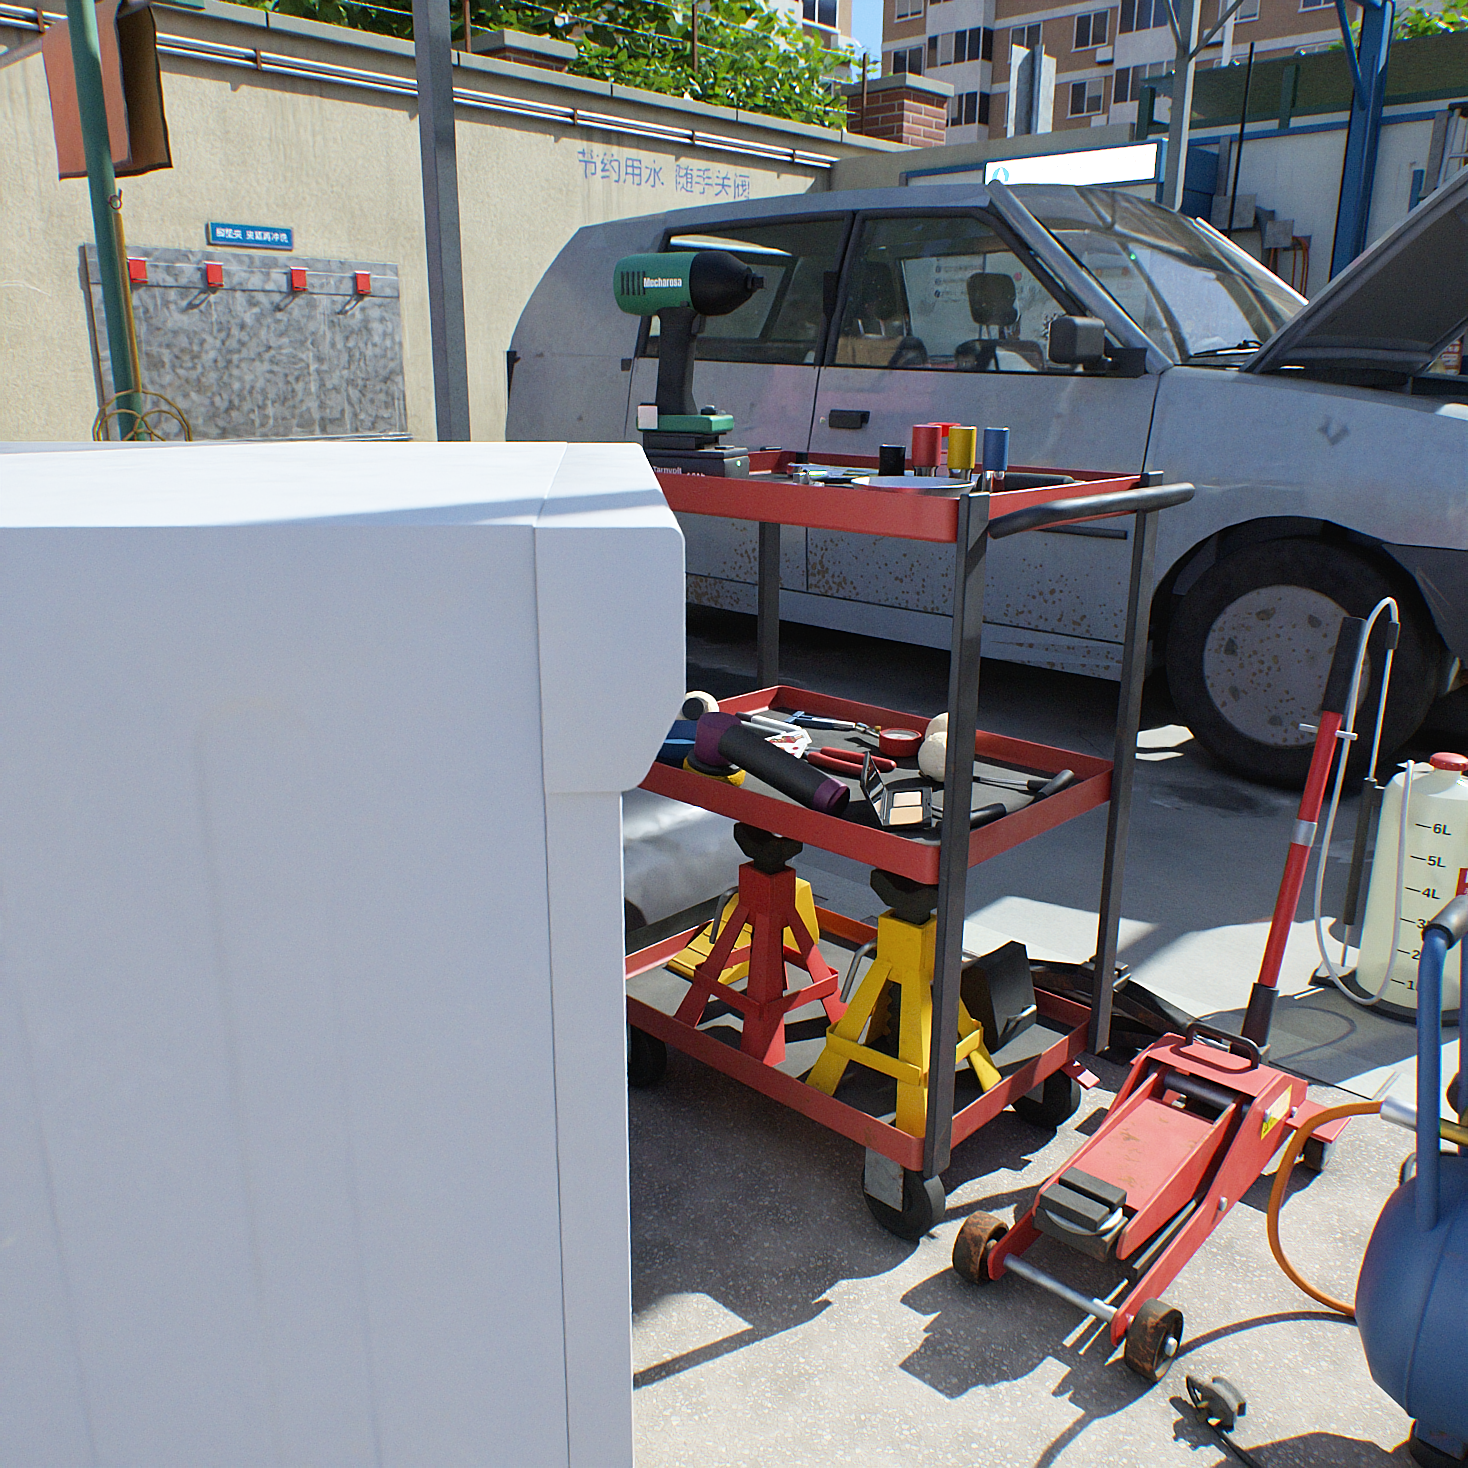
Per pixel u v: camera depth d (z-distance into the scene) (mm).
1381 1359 1062
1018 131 7732
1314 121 5739
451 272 2964
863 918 2255
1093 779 1469
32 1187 647
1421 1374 1031
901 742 1627
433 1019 641
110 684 579
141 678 579
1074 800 1444
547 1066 655
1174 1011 1776
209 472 821
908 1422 1184
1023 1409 1200
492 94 5805
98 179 2783
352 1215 670
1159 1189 1322
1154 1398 1214
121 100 3093
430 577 580
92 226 4714
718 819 2015
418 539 575
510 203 5985
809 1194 1509
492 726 603
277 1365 692
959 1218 1468
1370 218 5569
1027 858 2541
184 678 581
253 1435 699
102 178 2786
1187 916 2279
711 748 1486
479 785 610
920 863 1265
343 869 614
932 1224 1401
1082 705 3689
